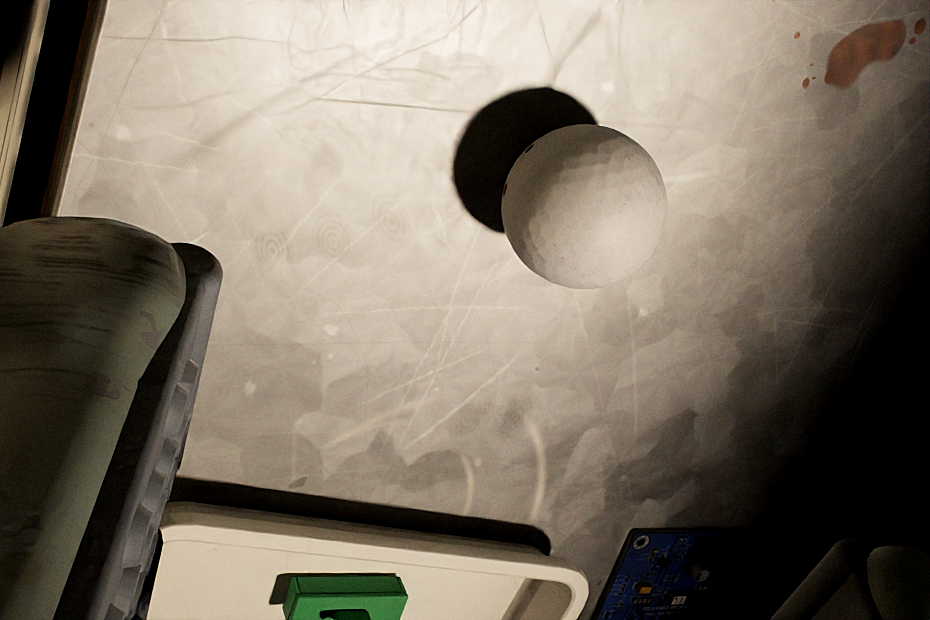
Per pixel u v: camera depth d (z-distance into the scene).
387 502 0.334
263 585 0.330
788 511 0.409
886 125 0.325
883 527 0.437
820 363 0.371
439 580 0.357
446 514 0.346
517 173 0.266
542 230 0.259
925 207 0.350
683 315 0.337
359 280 0.289
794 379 0.371
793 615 0.083
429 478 0.335
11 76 0.129
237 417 0.298
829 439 0.395
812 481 0.404
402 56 0.260
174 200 0.259
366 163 0.271
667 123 0.297
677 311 0.335
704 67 0.292
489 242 0.297
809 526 0.418
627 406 0.349
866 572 0.079
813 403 0.381
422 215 0.285
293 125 0.259
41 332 0.052
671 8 0.279
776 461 0.390
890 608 0.076
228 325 0.282
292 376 0.297
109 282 0.055
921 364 0.391
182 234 0.264
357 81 0.259
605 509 0.371
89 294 0.054
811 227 0.336
